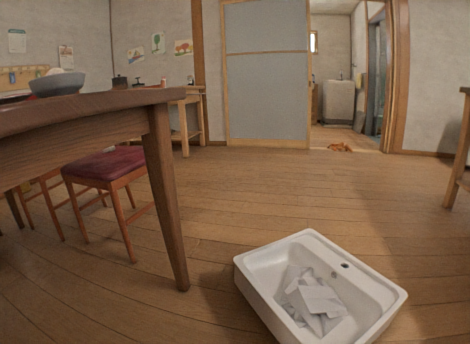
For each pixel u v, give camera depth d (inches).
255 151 108.09
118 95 13.69
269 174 78.59
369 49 120.68
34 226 48.80
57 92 11.34
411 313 23.17
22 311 24.43
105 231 48.24
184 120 97.10
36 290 29.24
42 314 24.98
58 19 78.78
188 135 108.67
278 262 33.73
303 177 74.43
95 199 45.34
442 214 44.50
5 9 52.39
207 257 40.15
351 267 28.11
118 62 120.79
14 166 9.71
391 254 35.54
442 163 80.82
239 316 27.88
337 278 27.51
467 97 36.72
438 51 73.00
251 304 27.57
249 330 25.65
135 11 106.42
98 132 16.21
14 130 7.30
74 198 39.82
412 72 81.41
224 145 121.41
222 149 114.49
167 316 27.91
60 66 86.24
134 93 15.26
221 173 81.77
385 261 34.19
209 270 36.92
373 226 44.74
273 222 50.18
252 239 44.76
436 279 27.30
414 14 70.80
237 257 31.18
